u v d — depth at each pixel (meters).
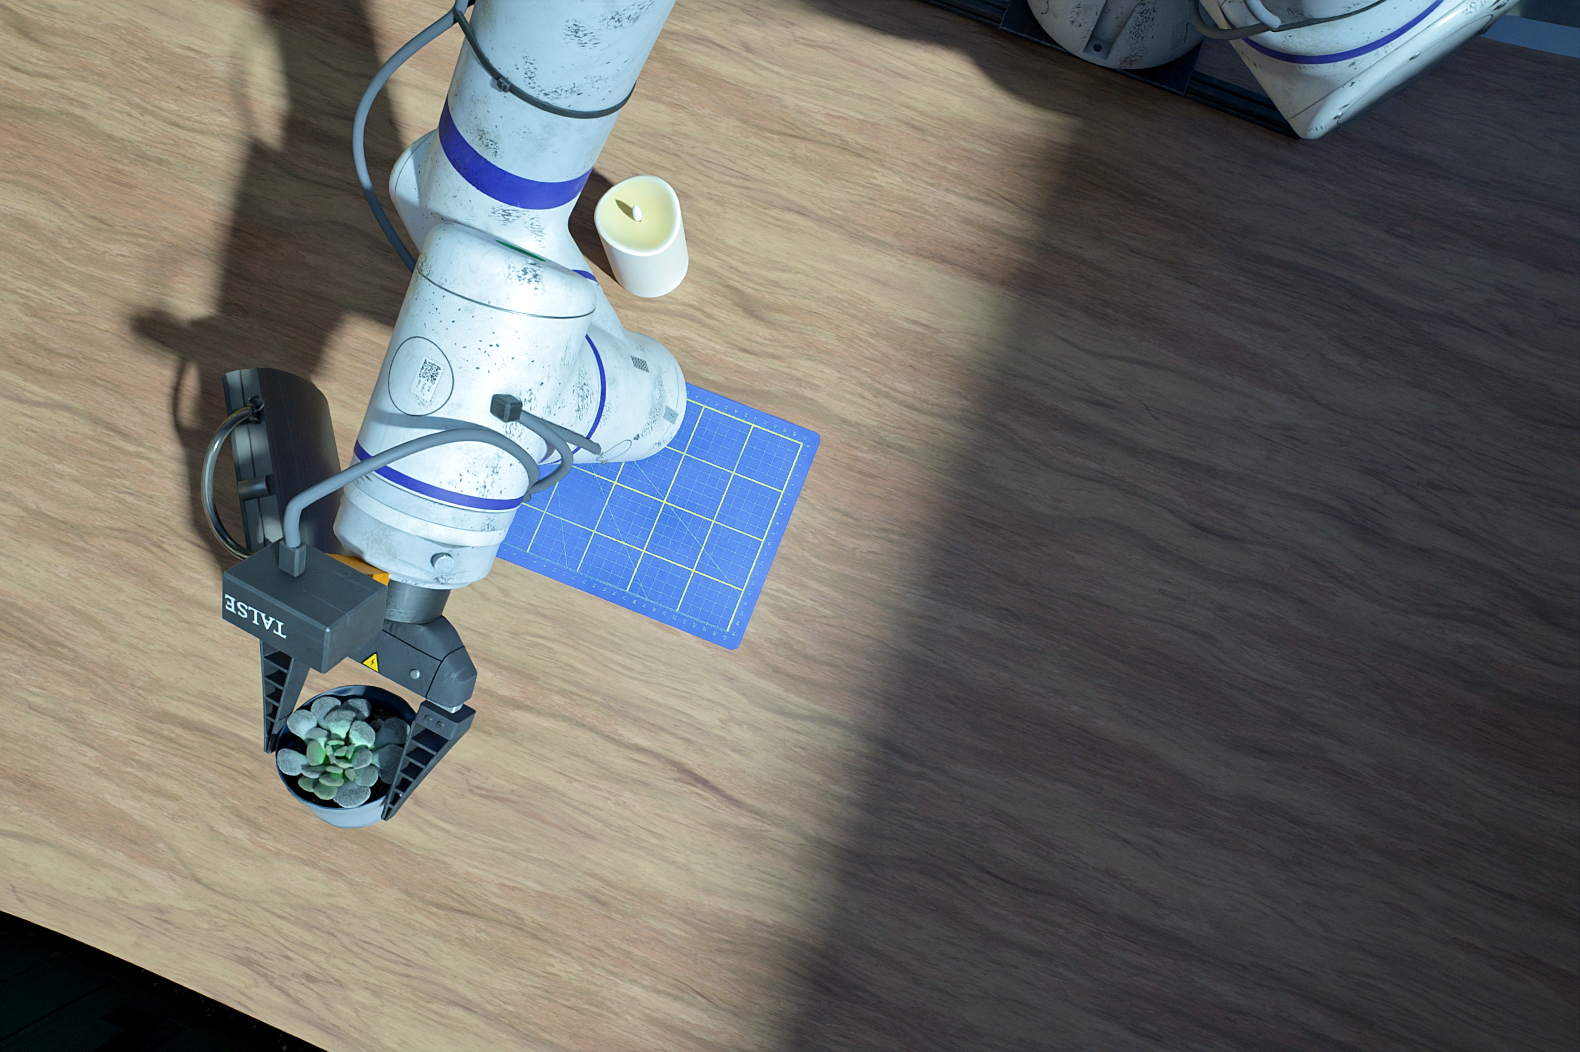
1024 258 0.947
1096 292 0.942
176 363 0.933
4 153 0.966
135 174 0.963
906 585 0.900
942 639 0.893
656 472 0.914
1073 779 0.874
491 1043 0.842
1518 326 0.937
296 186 0.960
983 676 0.888
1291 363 0.931
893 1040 0.842
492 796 0.873
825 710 0.883
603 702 0.885
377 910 0.858
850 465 0.917
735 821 0.869
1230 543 0.906
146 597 0.900
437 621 0.601
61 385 0.930
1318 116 0.733
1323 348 0.934
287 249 0.950
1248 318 0.938
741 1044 0.842
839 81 0.975
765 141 0.966
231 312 0.941
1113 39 0.933
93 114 0.972
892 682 0.887
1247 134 0.967
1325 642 0.892
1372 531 0.907
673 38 0.983
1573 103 0.970
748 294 0.943
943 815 0.870
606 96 0.554
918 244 0.950
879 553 0.905
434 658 0.586
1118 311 0.939
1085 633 0.894
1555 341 0.934
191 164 0.964
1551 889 0.860
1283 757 0.877
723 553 0.903
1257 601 0.898
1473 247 0.949
